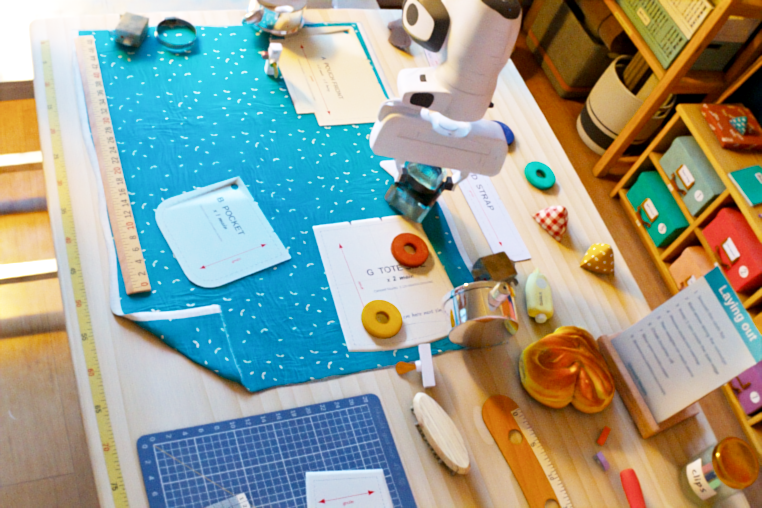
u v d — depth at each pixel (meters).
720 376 1.061
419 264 1.163
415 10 1.035
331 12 1.441
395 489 0.964
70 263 0.996
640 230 2.667
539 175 1.366
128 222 1.052
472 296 1.051
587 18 2.836
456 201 1.269
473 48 0.989
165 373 0.957
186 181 1.126
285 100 1.276
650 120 2.708
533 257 1.254
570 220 1.328
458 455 0.990
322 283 1.103
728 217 2.311
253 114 1.238
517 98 1.466
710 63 2.522
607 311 1.240
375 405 1.020
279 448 0.947
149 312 0.984
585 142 2.899
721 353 1.062
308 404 0.995
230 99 1.241
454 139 1.099
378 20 1.469
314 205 1.174
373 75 1.373
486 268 1.172
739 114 2.443
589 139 2.873
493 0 0.964
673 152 2.482
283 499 0.913
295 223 1.145
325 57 1.362
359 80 1.355
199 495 0.884
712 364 1.070
